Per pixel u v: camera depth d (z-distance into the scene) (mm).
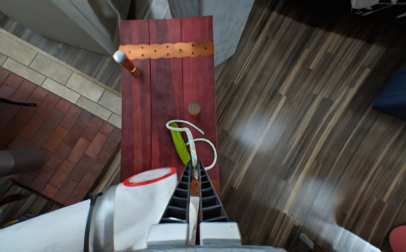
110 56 1038
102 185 984
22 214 1002
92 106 1020
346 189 889
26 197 1009
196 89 460
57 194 986
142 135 460
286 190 906
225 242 88
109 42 964
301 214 892
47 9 740
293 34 979
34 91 1051
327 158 907
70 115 1024
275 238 892
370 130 906
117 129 996
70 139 1010
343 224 878
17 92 1056
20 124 1038
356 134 908
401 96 816
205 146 444
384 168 888
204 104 455
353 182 890
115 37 996
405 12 779
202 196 130
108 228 195
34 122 1034
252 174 926
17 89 1060
